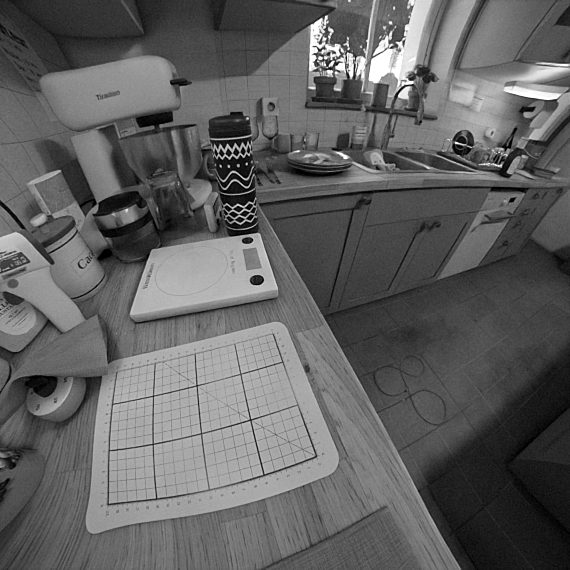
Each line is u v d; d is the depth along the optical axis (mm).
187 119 856
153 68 318
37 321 248
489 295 1494
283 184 657
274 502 143
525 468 607
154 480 148
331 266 992
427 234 1040
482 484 656
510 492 626
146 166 423
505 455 718
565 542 557
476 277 1654
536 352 1086
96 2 401
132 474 149
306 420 190
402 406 967
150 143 388
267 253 386
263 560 111
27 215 391
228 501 141
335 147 1139
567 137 1613
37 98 426
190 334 263
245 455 168
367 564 105
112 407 191
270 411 196
